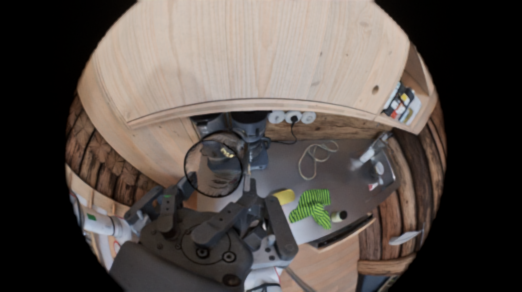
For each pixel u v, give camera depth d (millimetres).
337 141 797
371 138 860
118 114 116
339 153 736
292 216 518
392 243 343
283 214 80
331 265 867
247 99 164
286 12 60
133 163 762
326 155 722
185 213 73
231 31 80
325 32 74
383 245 501
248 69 124
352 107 178
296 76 135
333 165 682
